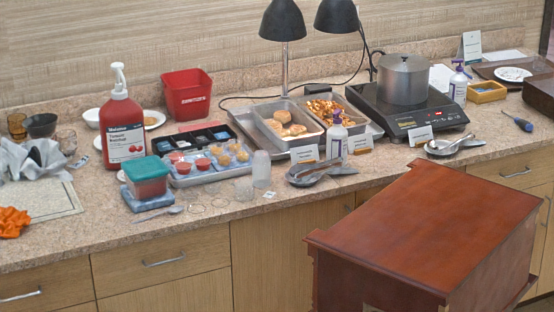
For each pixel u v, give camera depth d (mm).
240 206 2758
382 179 2993
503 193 2704
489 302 2555
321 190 2881
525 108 3580
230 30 3424
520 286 2780
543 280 3758
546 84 3617
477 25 4070
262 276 2937
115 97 2815
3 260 2400
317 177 2942
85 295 2602
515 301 2760
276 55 3585
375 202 2607
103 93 3234
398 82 3286
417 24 3889
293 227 2915
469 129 3366
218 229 2759
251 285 2929
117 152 2870
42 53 3057
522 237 2641
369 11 3727
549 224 3611
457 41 4025
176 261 2727
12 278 2444
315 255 2433
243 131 3231
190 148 3007
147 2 3189
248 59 3525
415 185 2714
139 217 2659
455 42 4021
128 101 2841
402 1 3792
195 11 3309
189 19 3311
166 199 2717
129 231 2586
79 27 3090
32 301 2511
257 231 2844
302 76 3672
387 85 3311
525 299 3751
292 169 2926
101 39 3156
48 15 3008
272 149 3082
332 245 2388
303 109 3290
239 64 3513
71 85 3171
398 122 3225
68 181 2816
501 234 2492
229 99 3478
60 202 2696
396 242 2422
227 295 2894
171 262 2719
